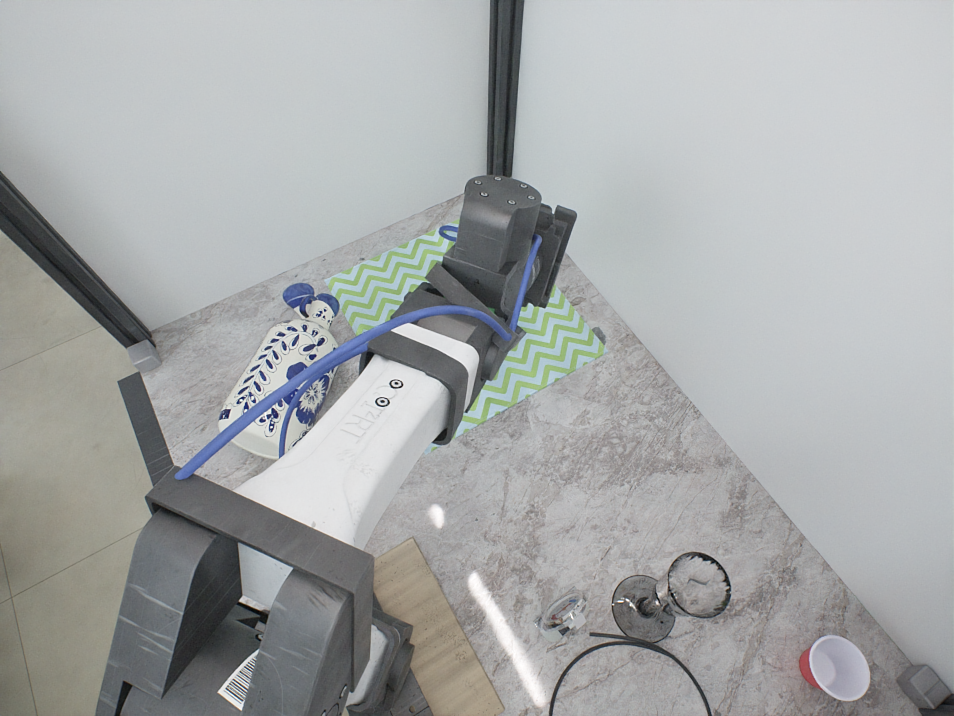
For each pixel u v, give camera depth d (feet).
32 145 1.842
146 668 0.806
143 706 0.823
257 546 0.780
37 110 1.775
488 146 2.921
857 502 1.944
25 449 4.830
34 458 4.794
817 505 2.131
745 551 2.255
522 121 2.718
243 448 2.343
